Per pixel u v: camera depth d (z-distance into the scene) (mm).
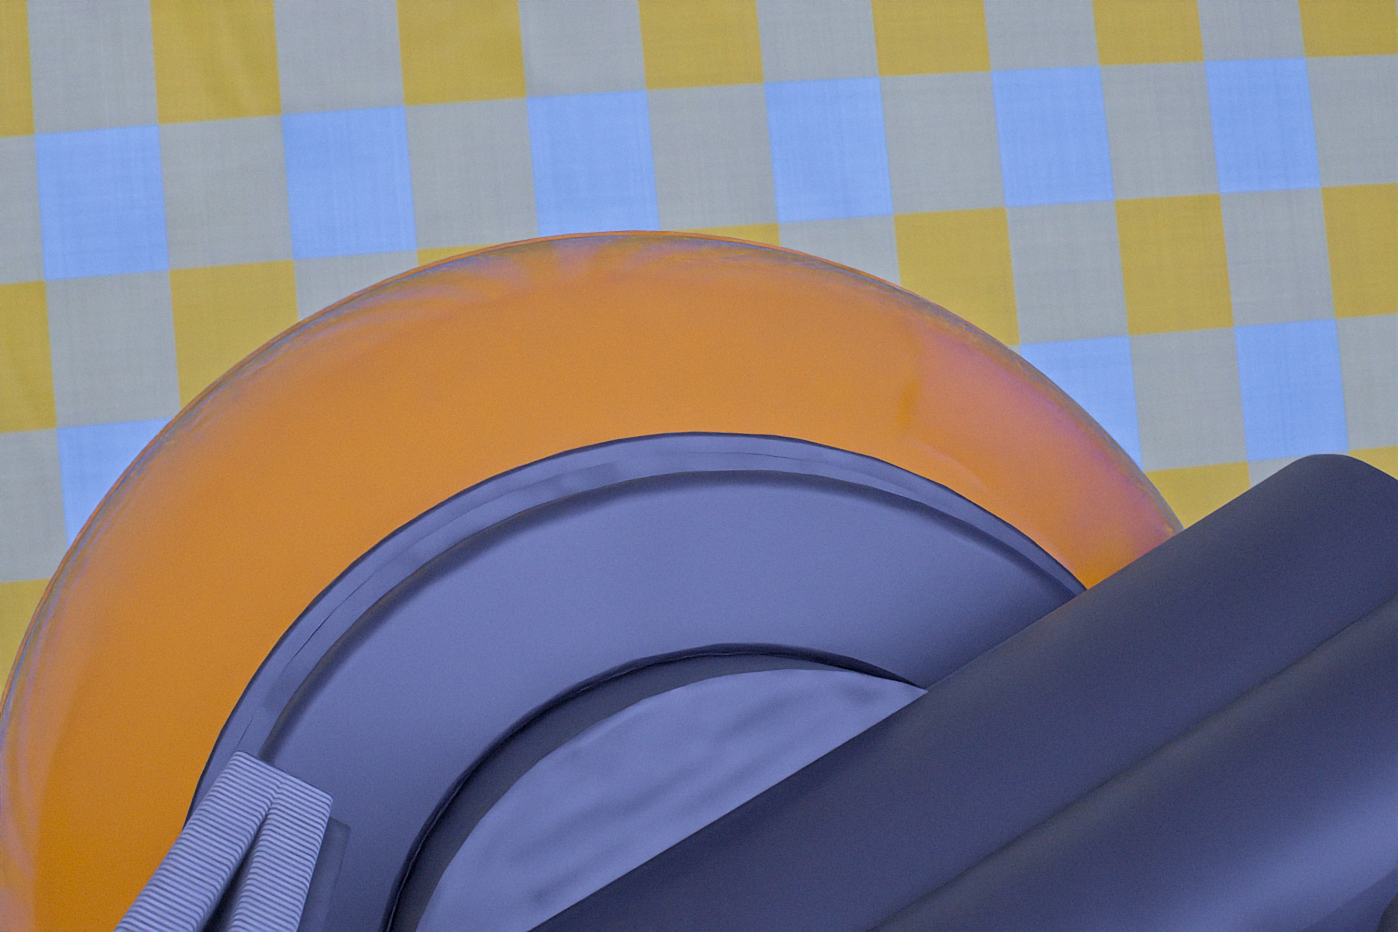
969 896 84
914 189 367
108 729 125
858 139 365
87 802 124
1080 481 134
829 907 89
